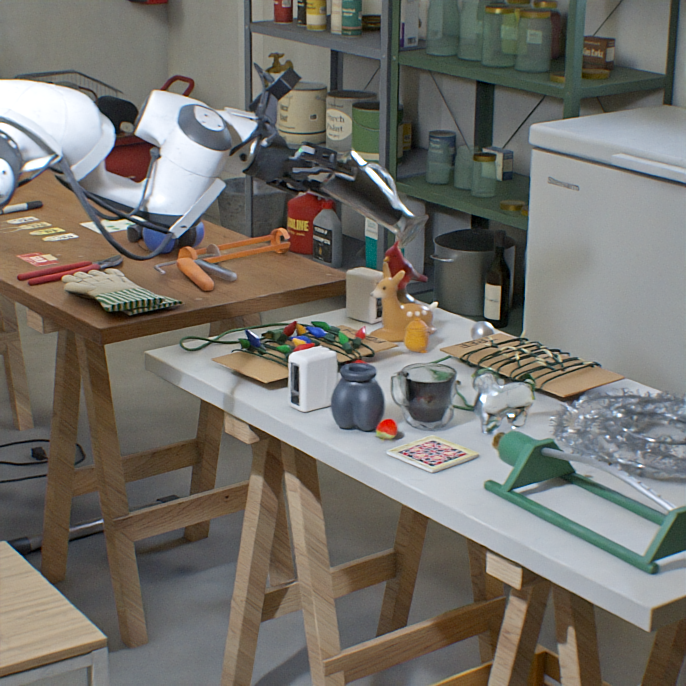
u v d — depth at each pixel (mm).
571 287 4411
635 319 4247
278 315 5662
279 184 2700
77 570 3836
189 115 2478
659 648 2779
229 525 4074
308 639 2928
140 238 3754
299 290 3404
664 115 4546
